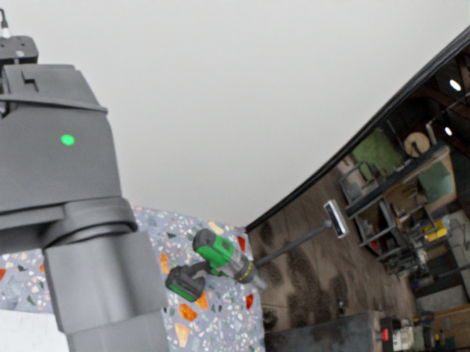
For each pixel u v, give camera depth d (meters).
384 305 1.280
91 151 0.089
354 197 1.623
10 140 0.086
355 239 1.640
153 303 0.085
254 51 0.170
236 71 0.222
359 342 0.377
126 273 0.085
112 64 0.286
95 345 0.084
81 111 0.094
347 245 1.573
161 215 0.658
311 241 1.524
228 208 0.580
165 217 0.656
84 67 0.300
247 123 0.310
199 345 0.534
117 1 0.178
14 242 0.098
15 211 0.082
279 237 1.504
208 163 0.446
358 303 1.300
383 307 1.269
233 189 0.501
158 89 0.312
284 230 1.535
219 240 0.376
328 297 1.325
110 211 0.080
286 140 0.298
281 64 0.160
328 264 1.448
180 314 0.561
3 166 0.083
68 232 0.082
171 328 0.549
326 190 1.887
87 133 0.091
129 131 0.418
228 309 0.565
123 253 0.088
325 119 0.190
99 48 0.262
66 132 0.090
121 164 0.514
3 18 0.147
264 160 0.376
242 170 0.431
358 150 2.487
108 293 0.083
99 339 0.085
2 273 0.590
